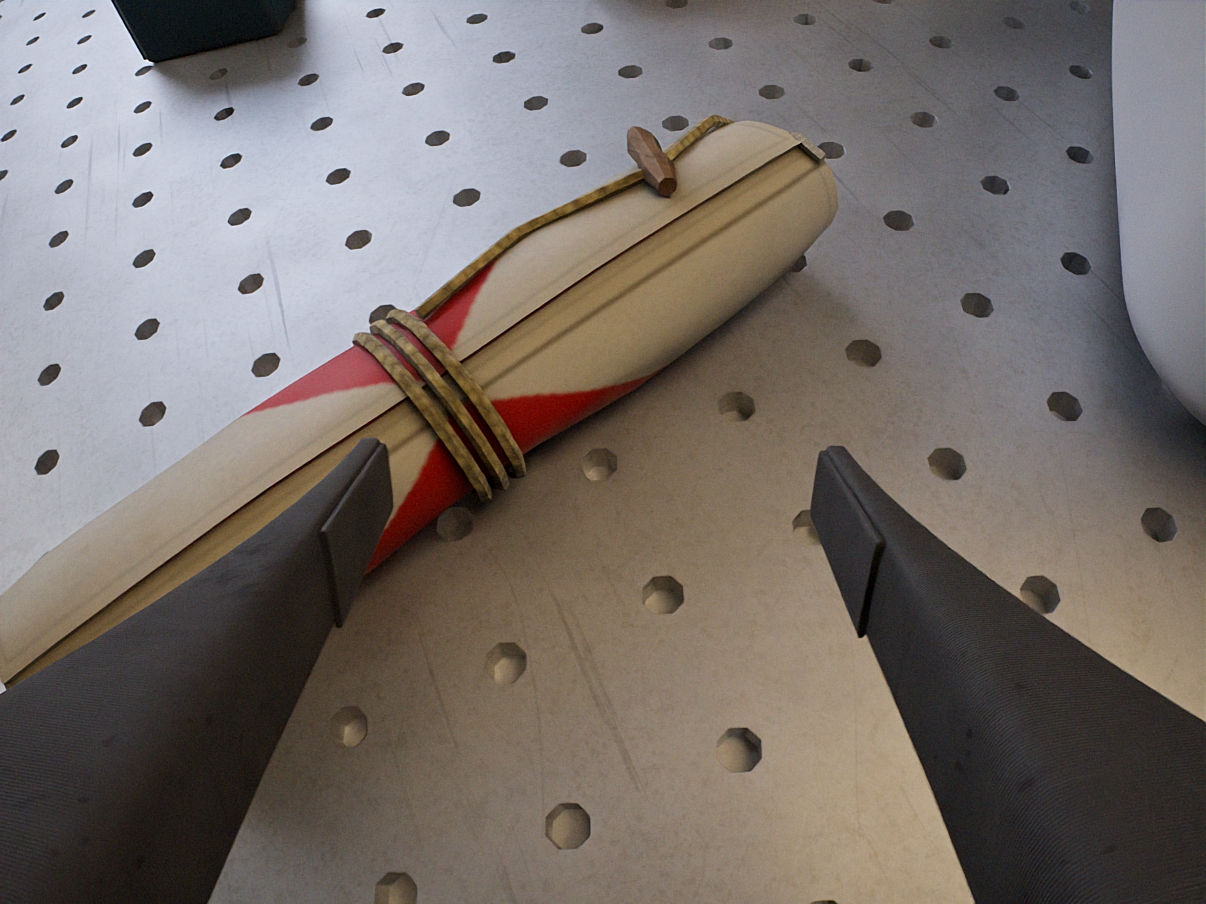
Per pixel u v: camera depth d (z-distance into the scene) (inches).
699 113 13.88
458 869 7.91
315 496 4.25
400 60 16.18
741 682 8.60
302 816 8.36
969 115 13.13
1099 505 9.08
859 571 4.14
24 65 19.80
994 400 10.05
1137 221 9.18
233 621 3.16
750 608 9.04
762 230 9.60
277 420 8.43
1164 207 8.27
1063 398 10.09
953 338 10.65
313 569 3.86
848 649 8.63
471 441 8.51
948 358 10.48
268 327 12.39
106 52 19.05
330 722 8.93
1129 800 2.19
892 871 7.36
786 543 9.40
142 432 11.60
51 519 10.96
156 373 12.22
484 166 13.80
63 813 2.13
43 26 21.17
